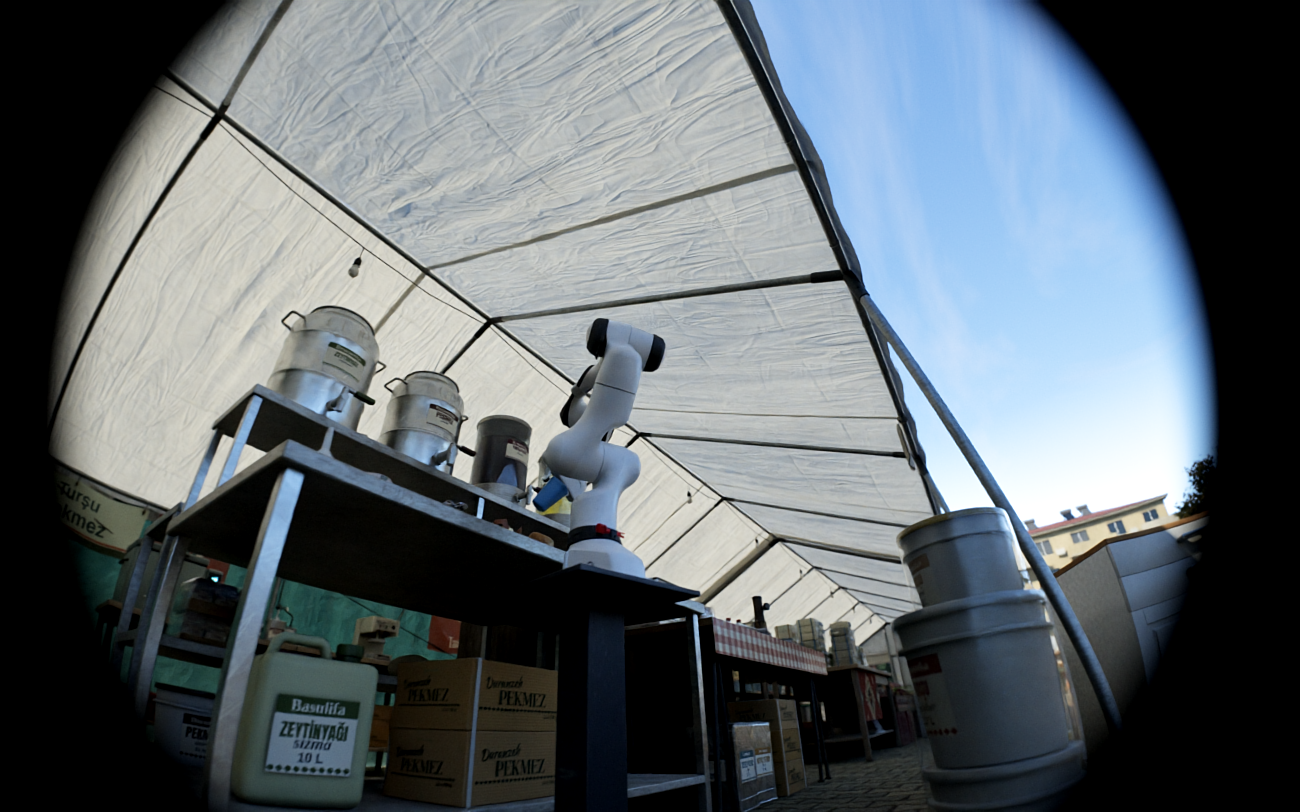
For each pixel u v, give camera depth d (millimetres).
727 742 1938
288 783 755
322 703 848
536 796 1123
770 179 1811
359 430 3773
